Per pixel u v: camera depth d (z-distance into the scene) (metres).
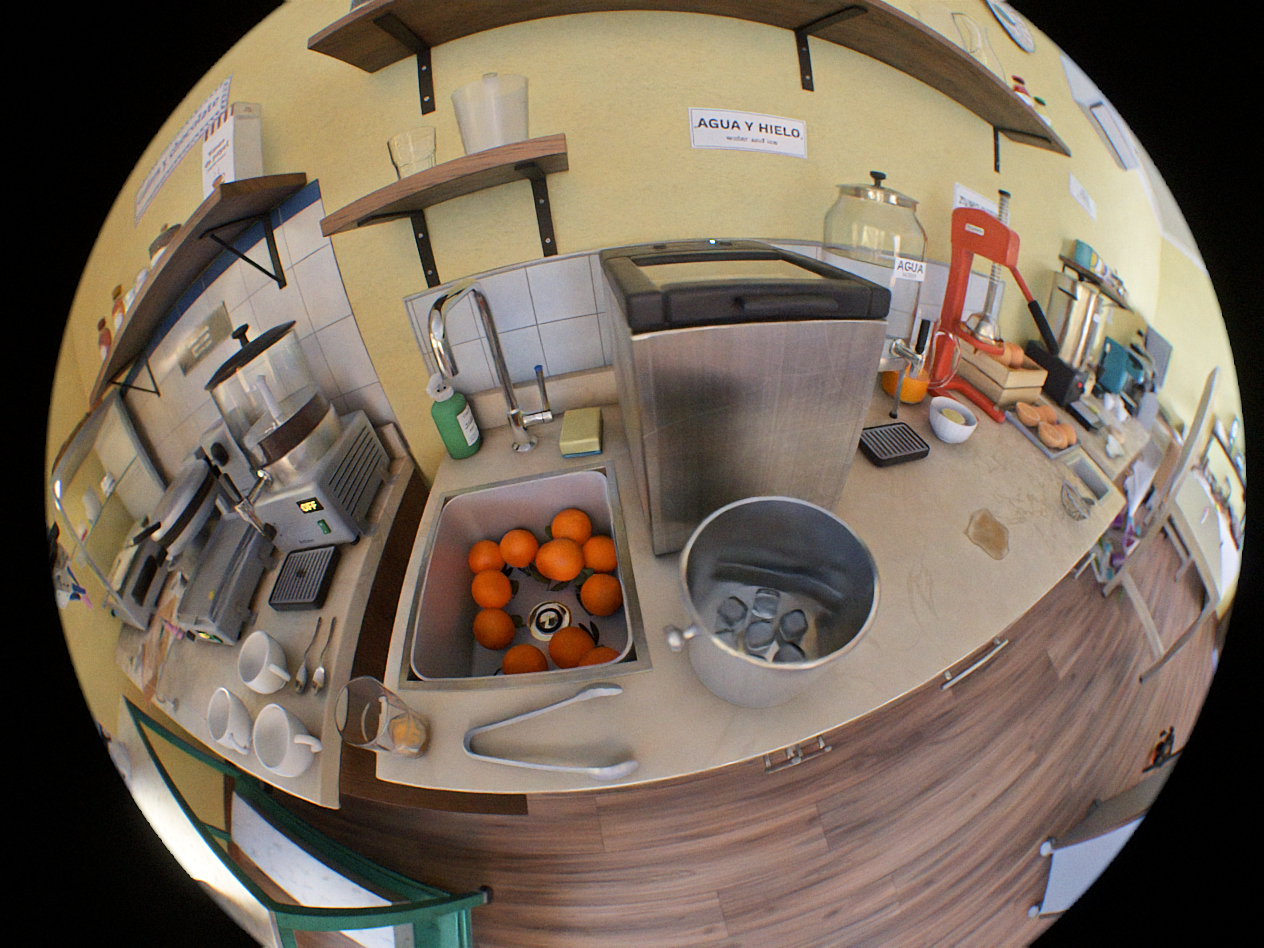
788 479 0.390
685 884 0.628
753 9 0.213
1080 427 0.563
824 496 0.423
